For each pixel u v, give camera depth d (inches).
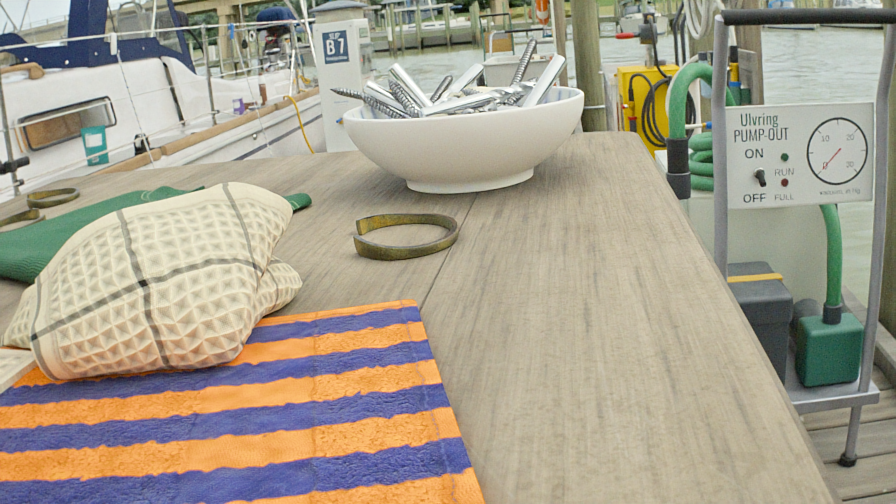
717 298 10.83
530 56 23.18
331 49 176.56
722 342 9.38
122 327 8.71
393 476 6.86
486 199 18.20
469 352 9.90
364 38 181.96
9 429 7.72
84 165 129.36
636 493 6.49
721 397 8.01
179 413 8.26
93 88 144.92
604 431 7.64
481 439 7.72
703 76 55.23
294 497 6.56
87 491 6.53
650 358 9.19
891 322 76.78
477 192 19.01
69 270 9.15
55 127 168.30
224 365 9.58
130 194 21.10
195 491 6.64
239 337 9.37
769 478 6.38
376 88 21.06
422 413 8.06
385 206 18.41
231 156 158.19
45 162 124.20
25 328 9.87
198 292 9.12
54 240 16.50
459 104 19.48
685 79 53.49
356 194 20.05
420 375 8.99
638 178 18.97
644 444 7.29
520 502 6.55
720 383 8.33
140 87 164.80
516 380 8.99
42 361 8.39
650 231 14.45
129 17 247.03
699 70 54.43
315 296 12.50
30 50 139.63
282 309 11.99
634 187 18.07
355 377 9.05
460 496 6.47
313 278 13.44
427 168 18.13
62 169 128.08
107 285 8.84
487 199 18.19
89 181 27.23
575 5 304.97
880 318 78.69
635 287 11.64
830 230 54.62
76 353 8.53
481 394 8.72
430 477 6.81
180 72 180.99
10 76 128.07
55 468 6.92
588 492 6.60
